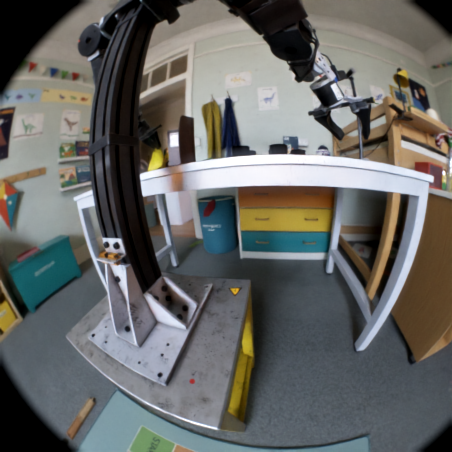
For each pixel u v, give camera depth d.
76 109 0.811
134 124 0.172
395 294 0.352
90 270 1.150
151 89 1.388
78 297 0.748
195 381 0.145
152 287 0.230
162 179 0.353
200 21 0.747
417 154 0.446
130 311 0.175
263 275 1.169
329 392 0.342
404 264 0.317
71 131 0.880
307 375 0.441
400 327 0.446
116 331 0.178
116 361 0.140
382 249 0.649
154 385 0.125
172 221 2.595
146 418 0.215
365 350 0.469
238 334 0.229
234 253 1.535
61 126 0.703
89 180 1.334
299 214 1.205
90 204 0.434
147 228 0.233
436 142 0.361
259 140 1.481
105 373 0.111
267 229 1.294
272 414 0.301
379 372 0.335
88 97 0.899
